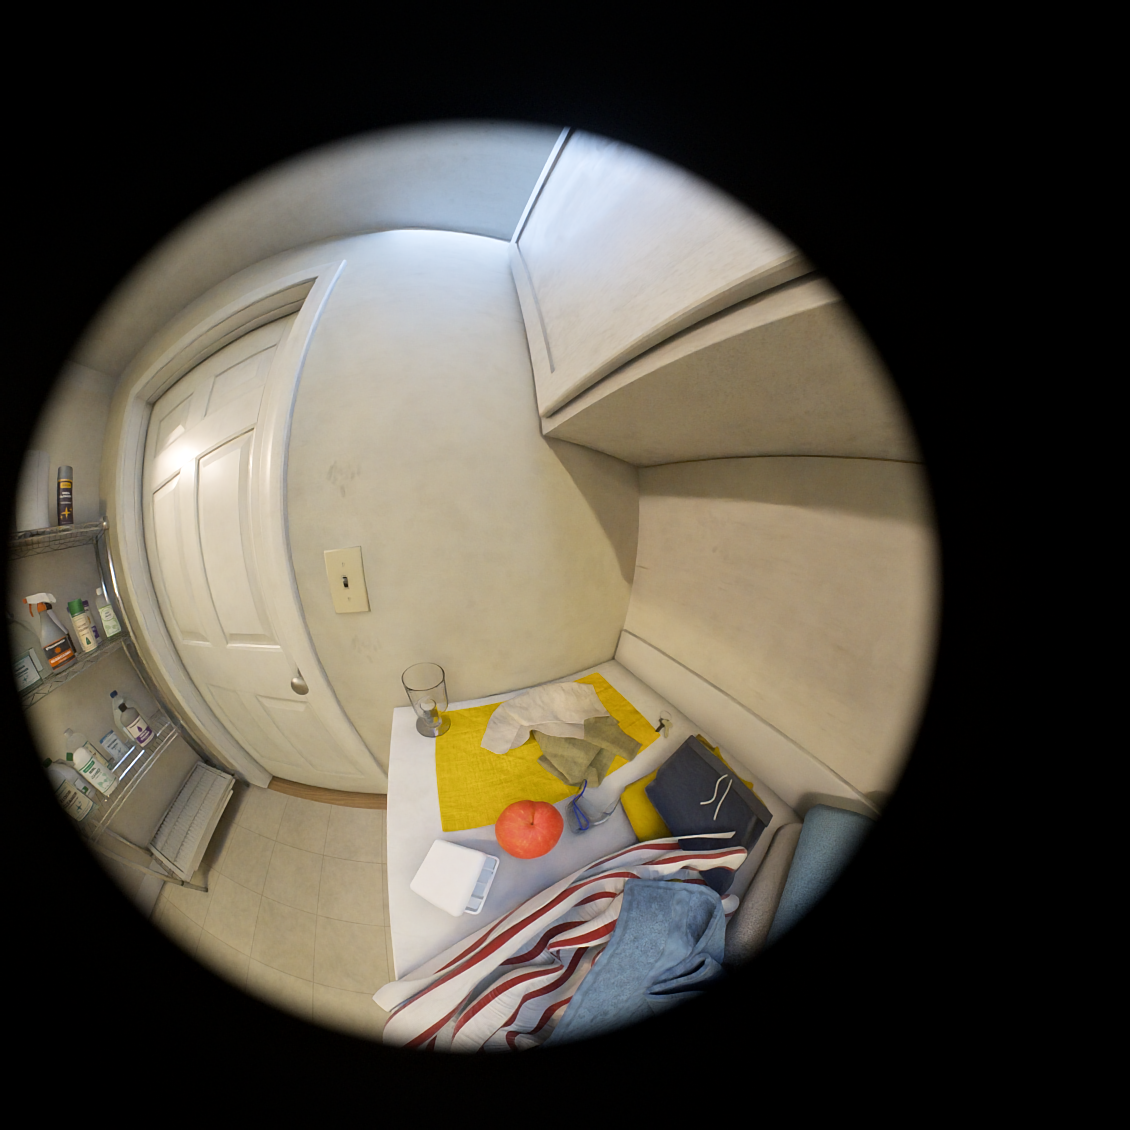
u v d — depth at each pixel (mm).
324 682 332
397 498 293
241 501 266
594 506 368
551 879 68
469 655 398
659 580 368
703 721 195
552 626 423
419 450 277
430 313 174
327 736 499
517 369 255
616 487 368
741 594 167
